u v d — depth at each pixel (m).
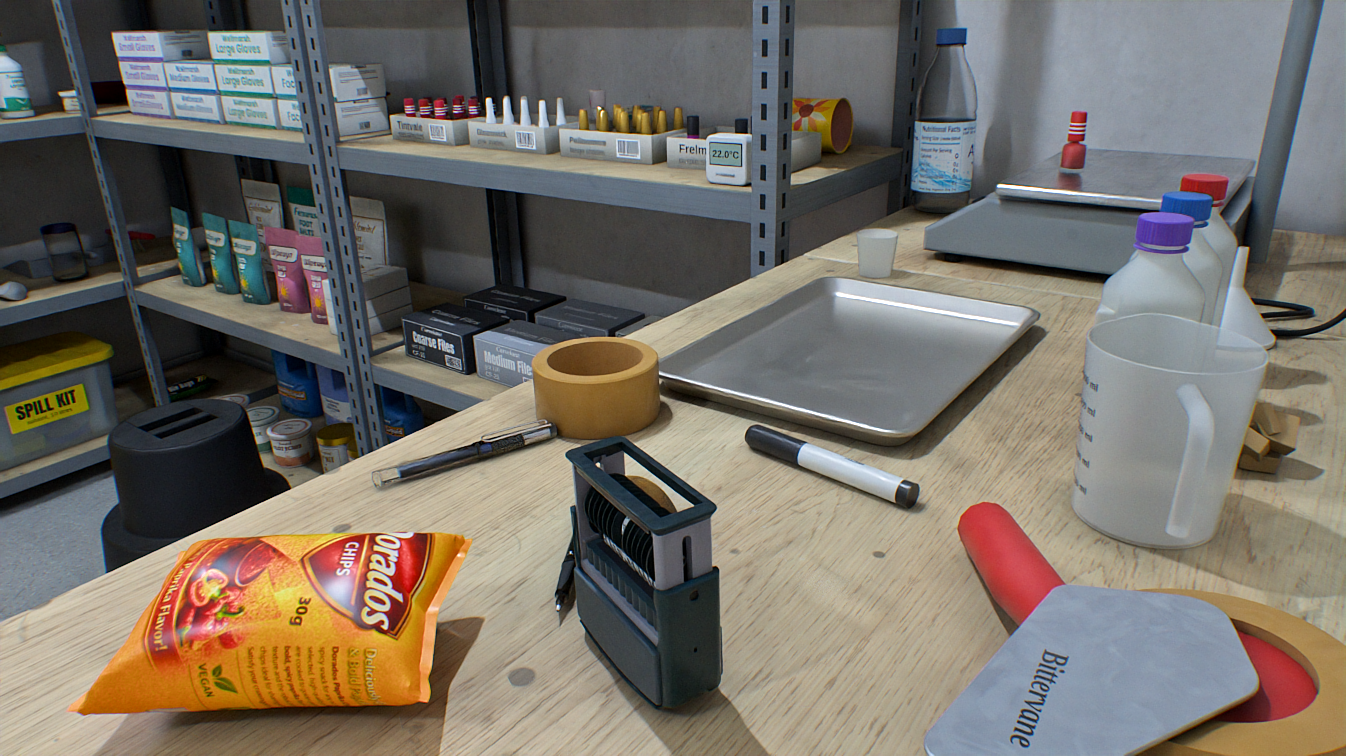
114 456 1.861
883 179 1.453
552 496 0.617
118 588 0.529
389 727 0.422
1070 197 1.010
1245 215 1.015
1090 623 0.392
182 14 2.710
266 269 2.555
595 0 1.823
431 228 2.347
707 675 0.420
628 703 0.433
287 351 2.047
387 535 0.461
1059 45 1.358
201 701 0.411
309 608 0.411
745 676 0.448
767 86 1.140
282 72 1.878
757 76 1.144
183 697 0.408
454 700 0.437
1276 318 0.915
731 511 0.593
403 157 1.599
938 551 0.545
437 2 2.081
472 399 1.703
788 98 1.158
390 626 0.413
